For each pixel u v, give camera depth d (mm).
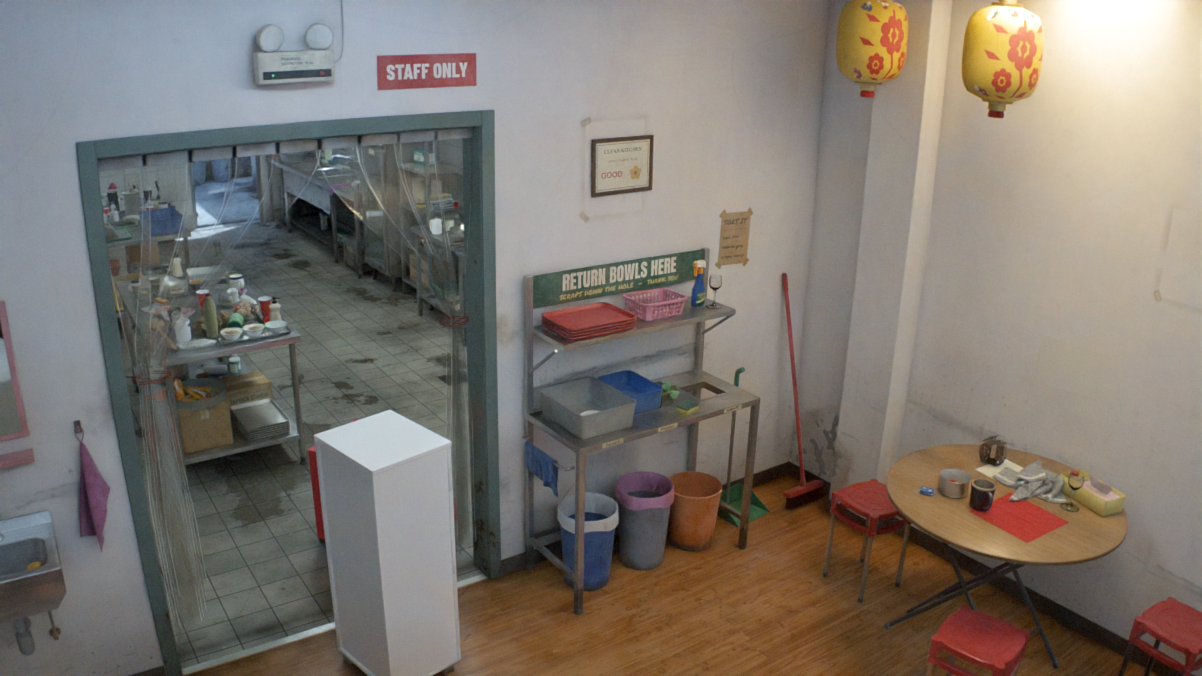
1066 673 3743
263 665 3745
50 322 2987
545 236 4057
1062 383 3927
